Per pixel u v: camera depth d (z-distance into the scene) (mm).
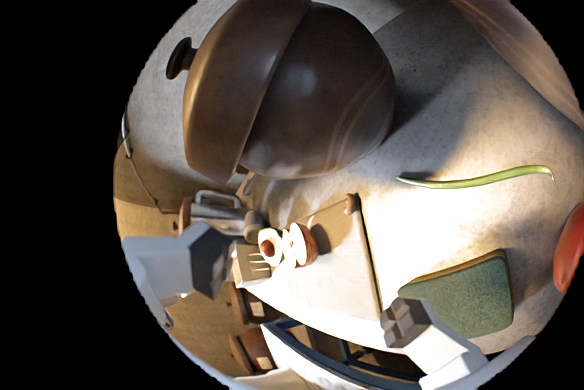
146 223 746
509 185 114
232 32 51
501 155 120
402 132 194
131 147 273
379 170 212
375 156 218
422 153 176
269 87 89
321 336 912
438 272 139
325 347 885
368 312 193
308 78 93
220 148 83
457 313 101
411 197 180
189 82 64
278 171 138
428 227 163
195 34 156
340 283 232
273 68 68
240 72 62
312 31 85
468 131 143
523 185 104
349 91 108
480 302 91
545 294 64
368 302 195
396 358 686
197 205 390
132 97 123
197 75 55
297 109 100
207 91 60
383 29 226
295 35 82
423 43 176
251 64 62
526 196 101
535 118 94
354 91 111
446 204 154
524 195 103
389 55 214
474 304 94
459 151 149
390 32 215
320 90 99
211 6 116
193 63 65
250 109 73
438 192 160
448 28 150
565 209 69
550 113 80
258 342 724
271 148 115
